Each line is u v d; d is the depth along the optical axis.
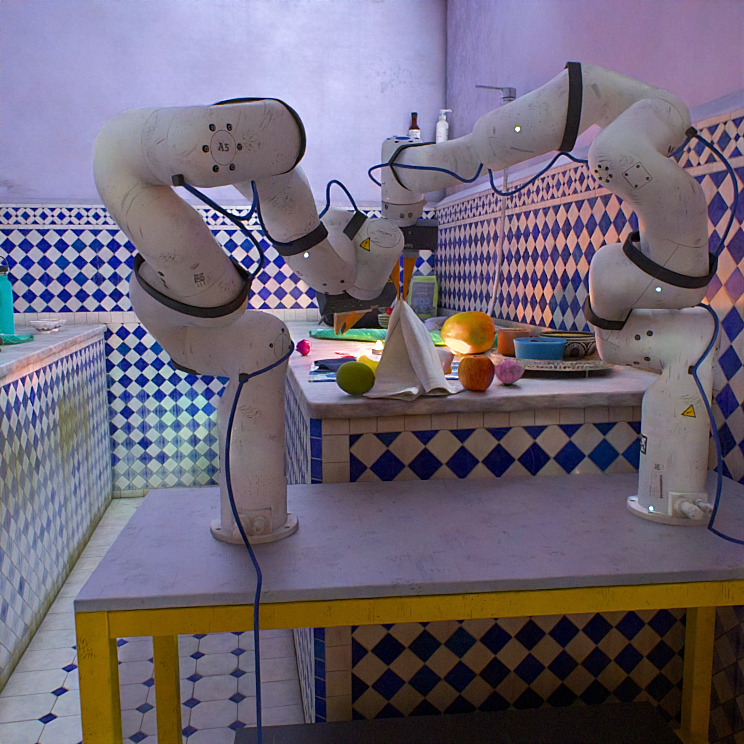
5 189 3.023
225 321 0.913
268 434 0.979
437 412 1.287
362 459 1.290
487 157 1.044
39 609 2.084
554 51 2.148
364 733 1.195
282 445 1.004
